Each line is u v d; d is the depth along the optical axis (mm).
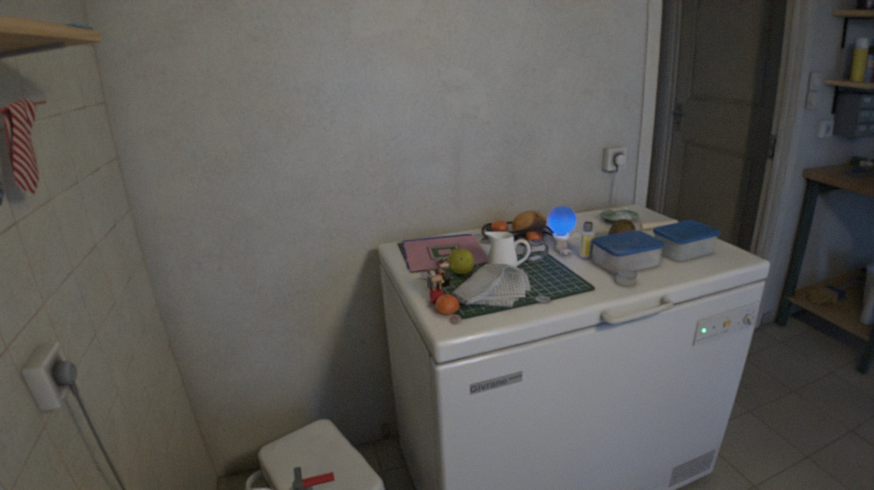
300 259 1520
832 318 2159
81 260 931
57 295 805
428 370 1076
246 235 1437
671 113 3080
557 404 1166
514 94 1561
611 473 1357
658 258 1317
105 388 938
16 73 729
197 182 1336
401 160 1516
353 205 1516
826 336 2339
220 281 1458
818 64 1981
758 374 2109
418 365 1178
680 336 1236
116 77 1169
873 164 2270
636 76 1687
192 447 1470
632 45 1638
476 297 1100
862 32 2018
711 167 2874
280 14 1254
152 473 1089
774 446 1696
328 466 1331
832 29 1941
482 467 1160
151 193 1302
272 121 1348
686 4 2794
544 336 1068
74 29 578
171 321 1447
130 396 1064
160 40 1176
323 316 1616
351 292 1619
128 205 1276
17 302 669
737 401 1955
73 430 767
